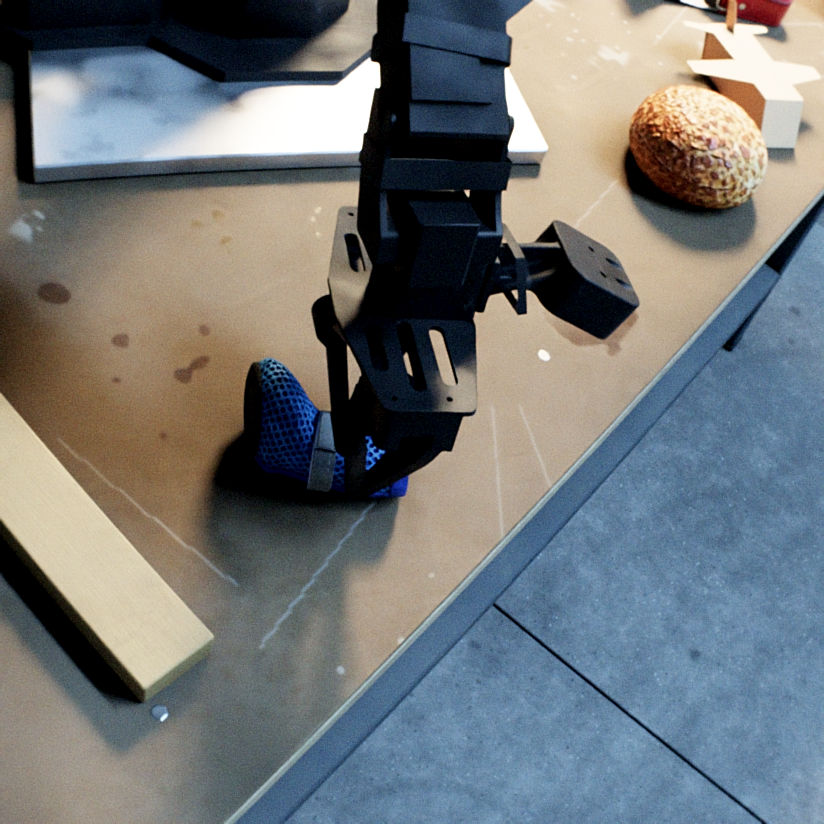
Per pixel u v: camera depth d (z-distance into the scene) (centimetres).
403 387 50.2
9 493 55.7
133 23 77.9
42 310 65.1
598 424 69.2
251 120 75.7
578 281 52.7
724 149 79.5
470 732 141.9
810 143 92.5
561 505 139.9
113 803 50.2
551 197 80.2
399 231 47.9
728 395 184.4
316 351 67.7
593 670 150.5
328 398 66.0
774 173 88.5
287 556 59.7
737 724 150.1
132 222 70.5
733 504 171.7
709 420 180.4
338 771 135.3
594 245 56.3
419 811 134.4
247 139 74.5
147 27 78.1
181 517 59.6
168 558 58.1
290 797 112.1
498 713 144.2
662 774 143.7
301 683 55.8
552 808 138.1
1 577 55.3
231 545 59.3
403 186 47.4
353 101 79.1
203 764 52.3
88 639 53.9
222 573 58.3
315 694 55.6
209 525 59.7
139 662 52.3
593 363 72.0
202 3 78.5
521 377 70.0
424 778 137.0
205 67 77.3
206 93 76.4
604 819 138.5
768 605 162.5
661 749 145.8
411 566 60.9
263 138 74.9
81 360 63.8
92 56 76.5
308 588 58.9
